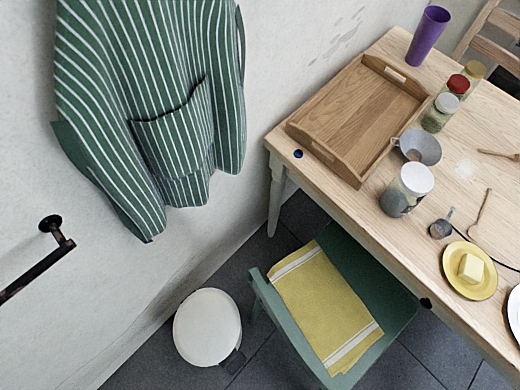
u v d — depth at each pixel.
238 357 1.298
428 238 0.796
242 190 1.117
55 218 0.526
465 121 0.990
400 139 0.874
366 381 1.314
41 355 0.774
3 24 0.319
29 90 0.377
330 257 1.090
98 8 0.329
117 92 0.425
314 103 0.966
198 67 0.506
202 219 1.008
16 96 0.370
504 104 1.033
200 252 1.184
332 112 0.970
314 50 0.873
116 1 0.340
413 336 1.405
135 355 1.323
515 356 0.674
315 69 0.955
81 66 0.352
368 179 0.872
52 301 0.672
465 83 0.917
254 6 0.583
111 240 0.699
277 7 0.636
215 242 1.243
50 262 0.495
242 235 1.473
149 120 0.483
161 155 0.537
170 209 0.814
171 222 0.862
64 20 0.315
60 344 0.811
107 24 0.351
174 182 0.639
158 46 0.408
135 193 0.551
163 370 1.302
